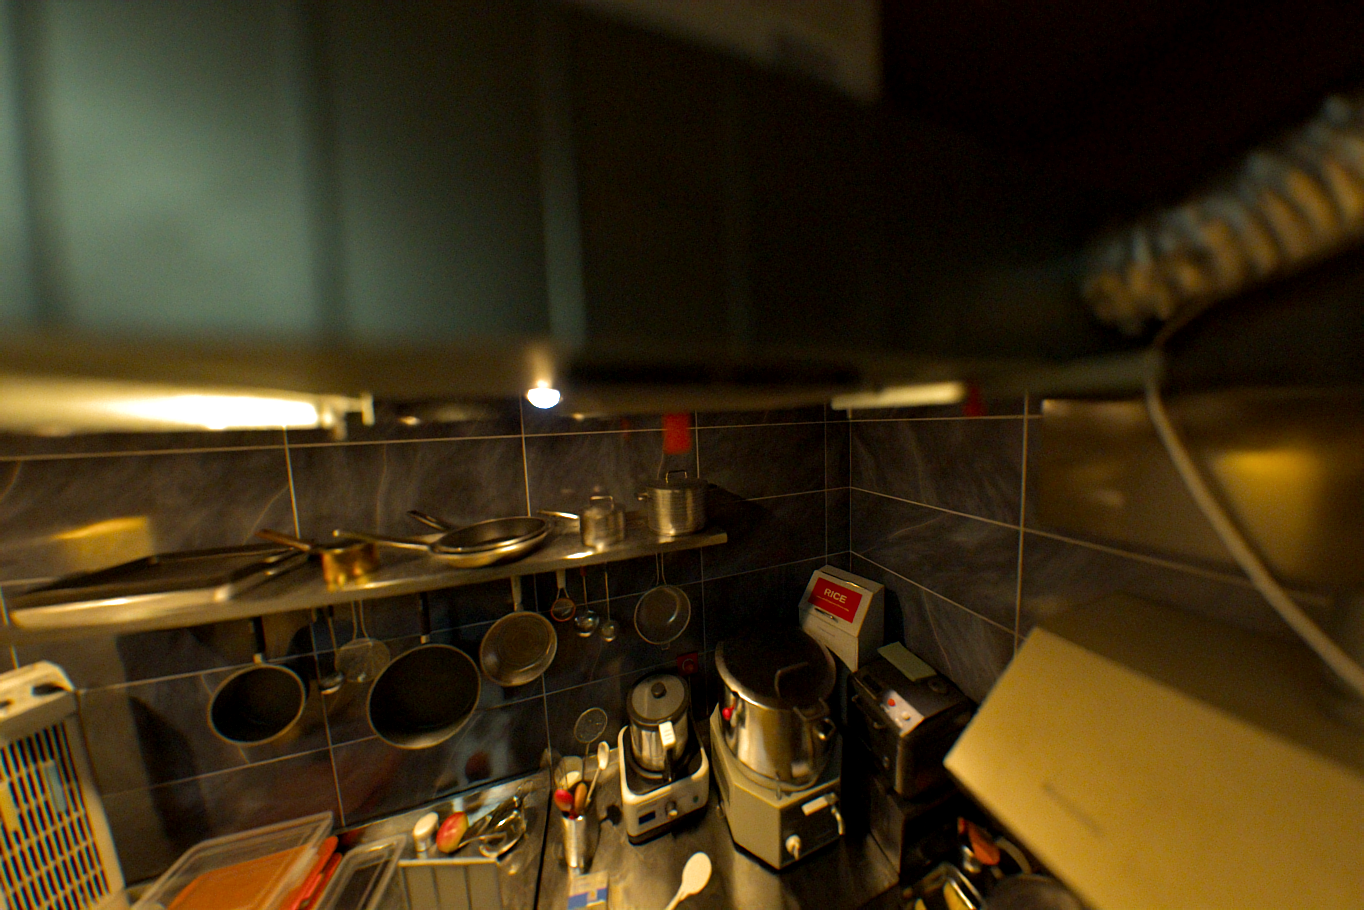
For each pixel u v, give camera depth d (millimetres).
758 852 844
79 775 639
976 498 911
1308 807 294
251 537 813
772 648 1016
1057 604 746
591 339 196
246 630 819
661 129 201
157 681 768
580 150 188
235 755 821
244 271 147
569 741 1090
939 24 524
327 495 858
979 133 740
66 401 197
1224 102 496
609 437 1078
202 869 796
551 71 180
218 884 764
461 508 957
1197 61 517
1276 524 331
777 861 817
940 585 1026
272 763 847
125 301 135
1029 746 456
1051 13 507
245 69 142
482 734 1005
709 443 1188
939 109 679
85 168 128
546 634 981
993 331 307
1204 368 372
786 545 1315
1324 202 222
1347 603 339
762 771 848
